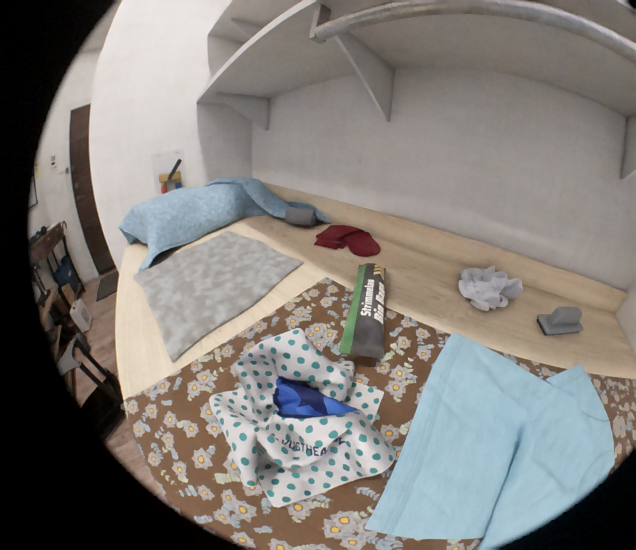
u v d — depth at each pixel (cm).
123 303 14.9
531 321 26.0
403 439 11.6
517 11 6.6
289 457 6.8
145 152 38.4
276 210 58.3
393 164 47.9
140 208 28.0
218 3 28.8
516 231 36.4
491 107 31.4
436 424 12.8
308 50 29.3
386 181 50.5
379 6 12.0
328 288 32.8
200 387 11.8
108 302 62.2
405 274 39.2
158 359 11.7
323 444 8.1
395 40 25.0
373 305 23.3
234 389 13.5
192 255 33.5
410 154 44.8
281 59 32.0
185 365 13.3
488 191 37.7
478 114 33.5
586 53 8.1
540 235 33.3
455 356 21.1
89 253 61.1
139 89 24.9
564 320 21.4
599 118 17.6
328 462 8.4
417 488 6.4
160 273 25.1
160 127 40.6
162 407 6.8
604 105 15.5
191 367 13.4
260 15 36.4
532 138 28.9
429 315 28.8
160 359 11.9
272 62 32.8
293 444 8.5
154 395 7.3
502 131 32.0
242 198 54.9
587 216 25.5
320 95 52.7
